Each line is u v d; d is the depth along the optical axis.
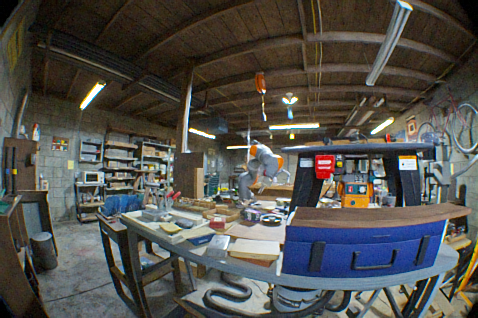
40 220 0.806
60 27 0.513
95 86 1.433
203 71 2.139
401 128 2.453
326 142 0.615
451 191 0.784
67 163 2.026
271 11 1.035
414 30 0.552
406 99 1.906
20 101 0.621
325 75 2.002
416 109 1.748
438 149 0.436
